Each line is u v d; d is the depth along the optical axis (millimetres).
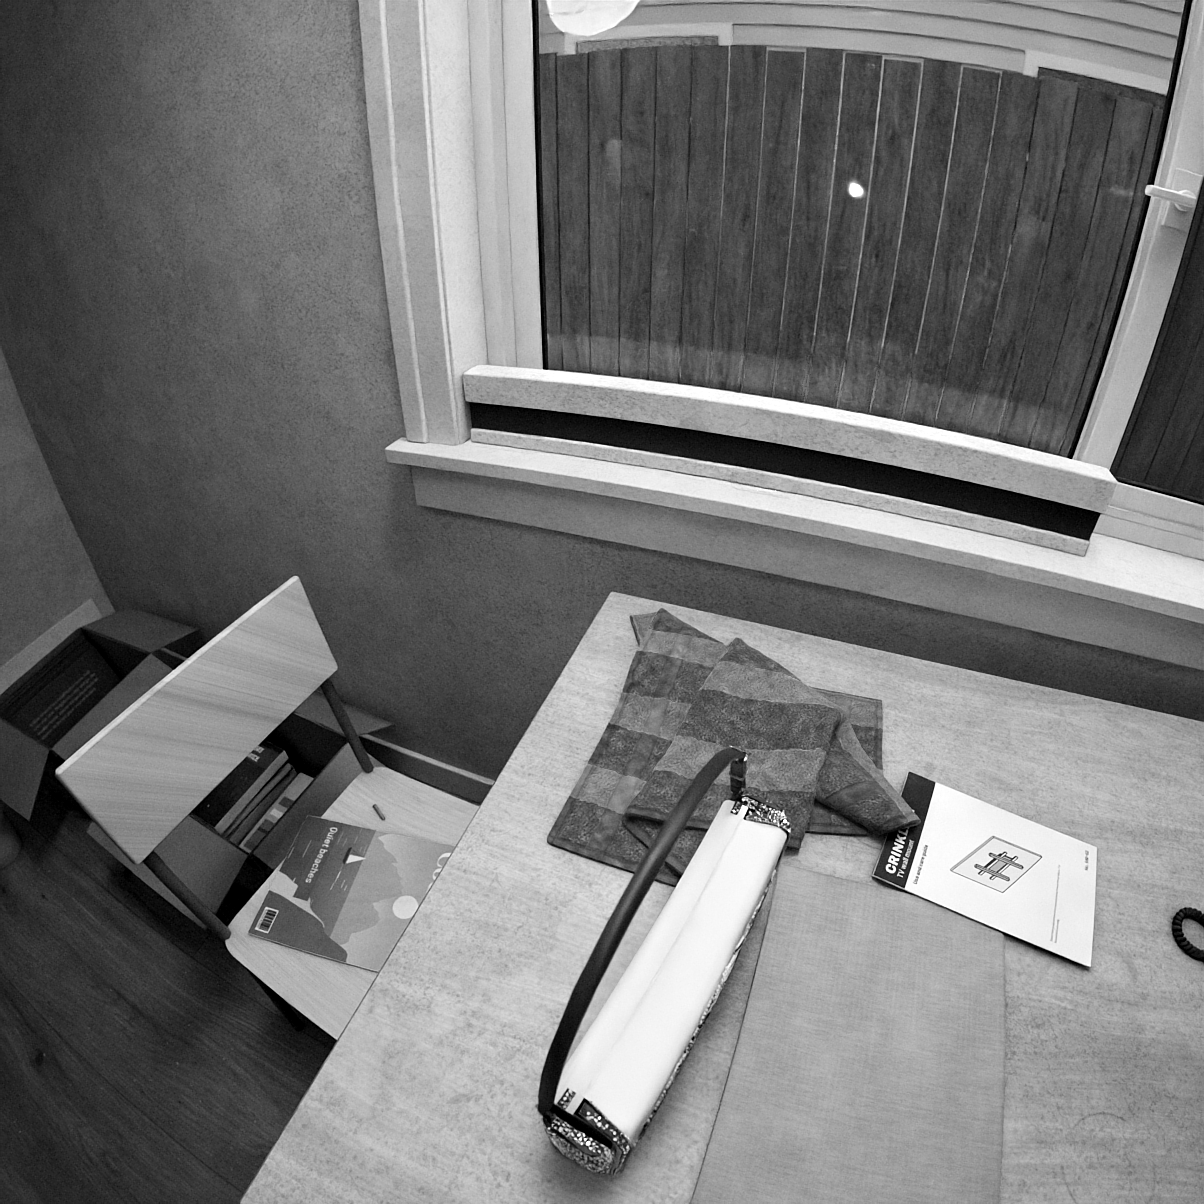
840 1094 355
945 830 530
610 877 512
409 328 776
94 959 1011
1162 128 453
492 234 766
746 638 767
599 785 587
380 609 1160
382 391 869
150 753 586
